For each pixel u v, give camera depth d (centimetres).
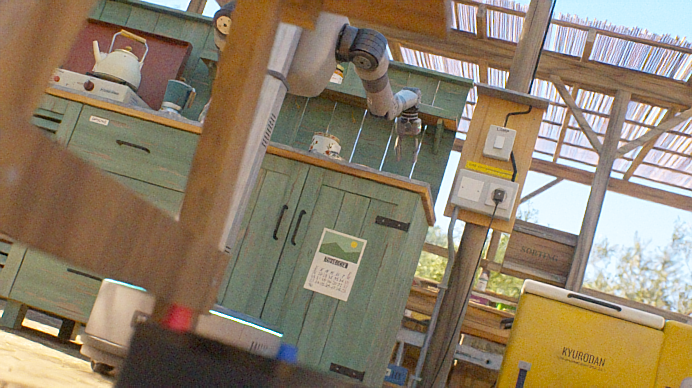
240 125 122.5
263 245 299.0
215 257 119.8
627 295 1589.1
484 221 332.9
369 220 296.2
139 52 375.6
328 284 292.6
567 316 290.7
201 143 121.0
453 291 330.8
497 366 755.4
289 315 291.8
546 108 339.2
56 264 306.6
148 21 385.6
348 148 358.9
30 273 307.0
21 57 70.3
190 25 382.4
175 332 85.6
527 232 548.3
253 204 303.1
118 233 89.7
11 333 284.6
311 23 137.3
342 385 95.2
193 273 113.3
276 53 251.1
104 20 388.6
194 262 112.6
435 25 136.3
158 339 85.9
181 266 108.7
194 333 85.0
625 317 288.5
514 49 572.6
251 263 298.0
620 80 558.0
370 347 285.1
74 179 78.5
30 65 71.7
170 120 312.9
